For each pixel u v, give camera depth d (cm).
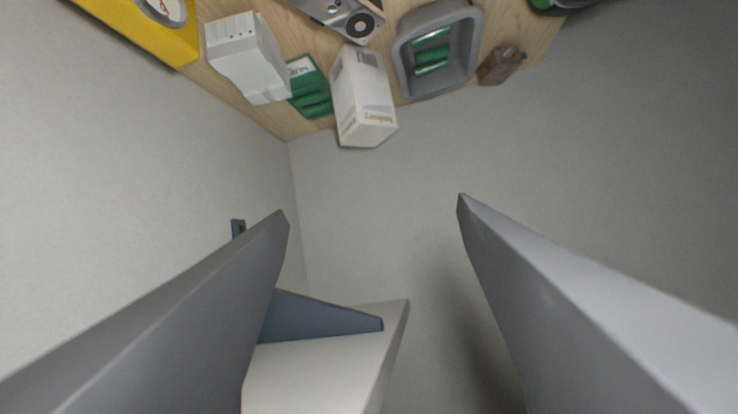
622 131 44.3
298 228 56.9
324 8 21.2
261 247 8.5
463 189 49.8
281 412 18.2
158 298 5.9
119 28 18.6
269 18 28.6
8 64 19.3
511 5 32.7
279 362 27.6
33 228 18.8
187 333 5.9
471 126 50.5
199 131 35.6
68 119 22.1
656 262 41.6
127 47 28.3
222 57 25.4
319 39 32.6
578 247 44.4
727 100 41.1
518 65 40.5
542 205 46.3
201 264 7.0
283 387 21.8
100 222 22.8
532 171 47.2
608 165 44.3
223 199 37.3
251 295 8.1
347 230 54.9
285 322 34.7
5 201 17.8
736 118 40.7
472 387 46.5
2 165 18.0
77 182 21.8
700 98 42.0
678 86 42.9
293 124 51.5
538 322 5.5
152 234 26.8
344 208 55.5
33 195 19.2
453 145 51.0
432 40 33.7
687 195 41.3
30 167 19.3
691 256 40.6
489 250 7.2
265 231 8.7
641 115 43.8
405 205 52.3
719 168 40.7
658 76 43.7
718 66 41.8
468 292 48.0
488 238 7.1
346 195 55.6
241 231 38.5
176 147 31.6
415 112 53.5
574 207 45.0
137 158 26.9
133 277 24.3
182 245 29.8
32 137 19.8
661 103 43.2
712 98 41.6
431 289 49.7
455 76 40.7
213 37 26.0
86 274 21.1
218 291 6.7
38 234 19.0
